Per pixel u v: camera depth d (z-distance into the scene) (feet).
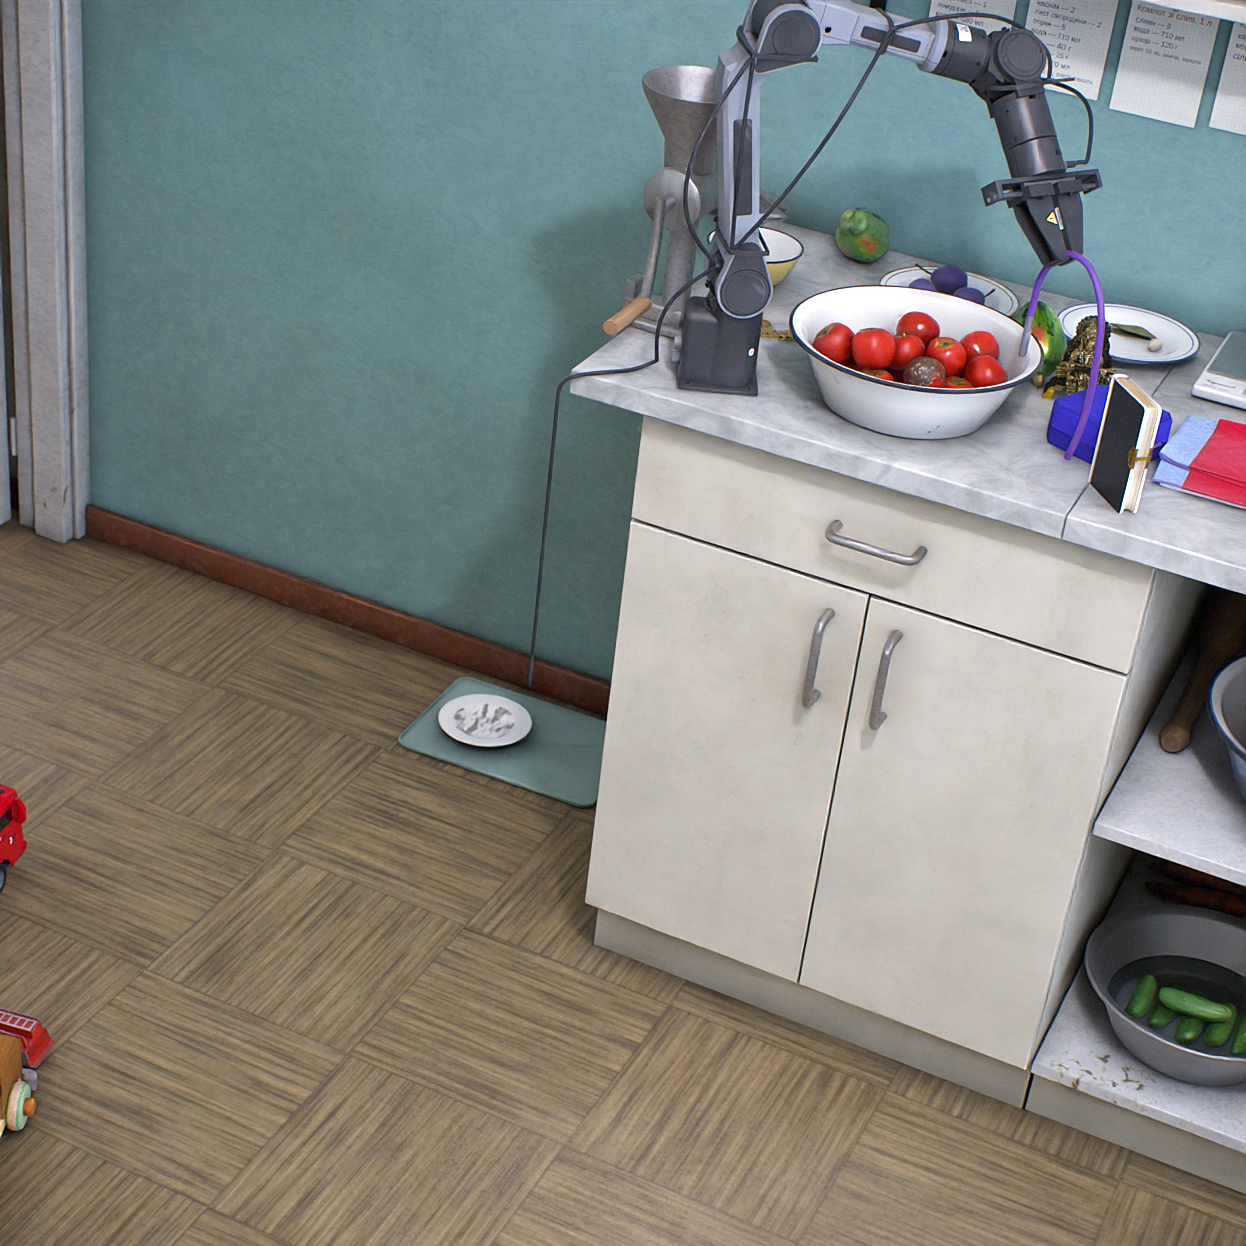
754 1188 8.835
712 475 8.515
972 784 8.600
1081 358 8.600
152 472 12.285
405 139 10.690
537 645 11.642
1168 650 9.050
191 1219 8.417
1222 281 9.281
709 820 9.226
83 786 10.642
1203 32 8.880
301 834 10.490
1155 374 8.975
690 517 8.638
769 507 8.467
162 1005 9.402
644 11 9.883
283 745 11.087
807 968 9.334
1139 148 9.196
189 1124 8.833
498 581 11.575
